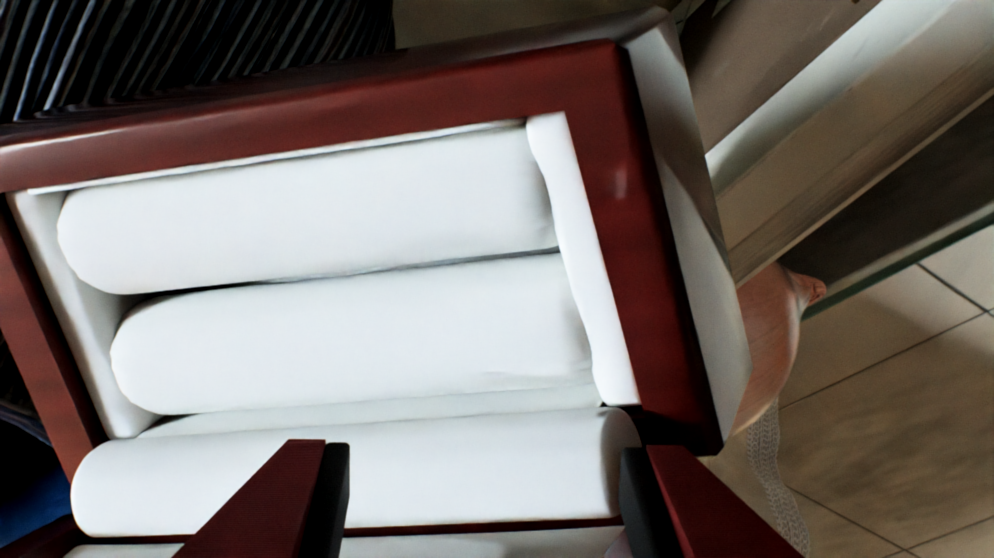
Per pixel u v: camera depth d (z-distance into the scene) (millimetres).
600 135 122
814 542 1924
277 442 142
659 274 126
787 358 341
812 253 405
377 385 143
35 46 210
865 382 1632
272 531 94
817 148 181
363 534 139
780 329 336
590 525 131
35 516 216
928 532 1891
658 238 125
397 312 140
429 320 138
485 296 137
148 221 142
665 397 132
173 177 143
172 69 219
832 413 1683
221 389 149
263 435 145
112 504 145
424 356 139
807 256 406
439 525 136
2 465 227
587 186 125
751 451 1254
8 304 150
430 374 140
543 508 129
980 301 1509
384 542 127
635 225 125
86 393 156
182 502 142
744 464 1229
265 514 97
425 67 126
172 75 219
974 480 1786
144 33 218
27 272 149
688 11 311
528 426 133
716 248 143
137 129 135
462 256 138
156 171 138
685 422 132
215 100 134
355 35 258
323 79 133
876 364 1606
